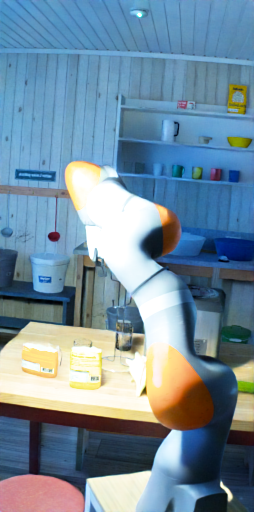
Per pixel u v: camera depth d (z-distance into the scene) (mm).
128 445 2847
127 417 1627
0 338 4426
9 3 2972
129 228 1357
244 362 2105
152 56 4128
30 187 4381
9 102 4321
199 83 4130
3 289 4170
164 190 4281
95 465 2615
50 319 4536
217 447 1273
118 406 1636
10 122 4344
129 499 1407
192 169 4087
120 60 4178
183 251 3856
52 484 1663
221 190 4228
